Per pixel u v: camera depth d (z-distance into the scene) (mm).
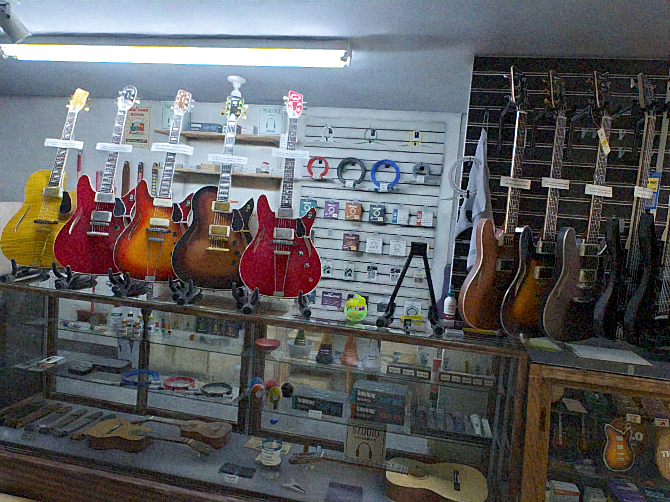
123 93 2659
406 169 3651
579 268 1889
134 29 2287
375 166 3601
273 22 2054
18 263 2427
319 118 3755
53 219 2487
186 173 4016
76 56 2572
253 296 2283
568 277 1875
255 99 3673
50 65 3123
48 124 4258
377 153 3686
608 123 1848
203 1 1890
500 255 1952
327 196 3787
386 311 2229
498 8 1740
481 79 2247
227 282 2257
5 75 3535
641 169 1814
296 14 1946
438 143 3608
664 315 1863
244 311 2126
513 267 1913
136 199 2400
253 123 3884
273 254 2218
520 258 1880
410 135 3627
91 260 2376
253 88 3312
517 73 1927
